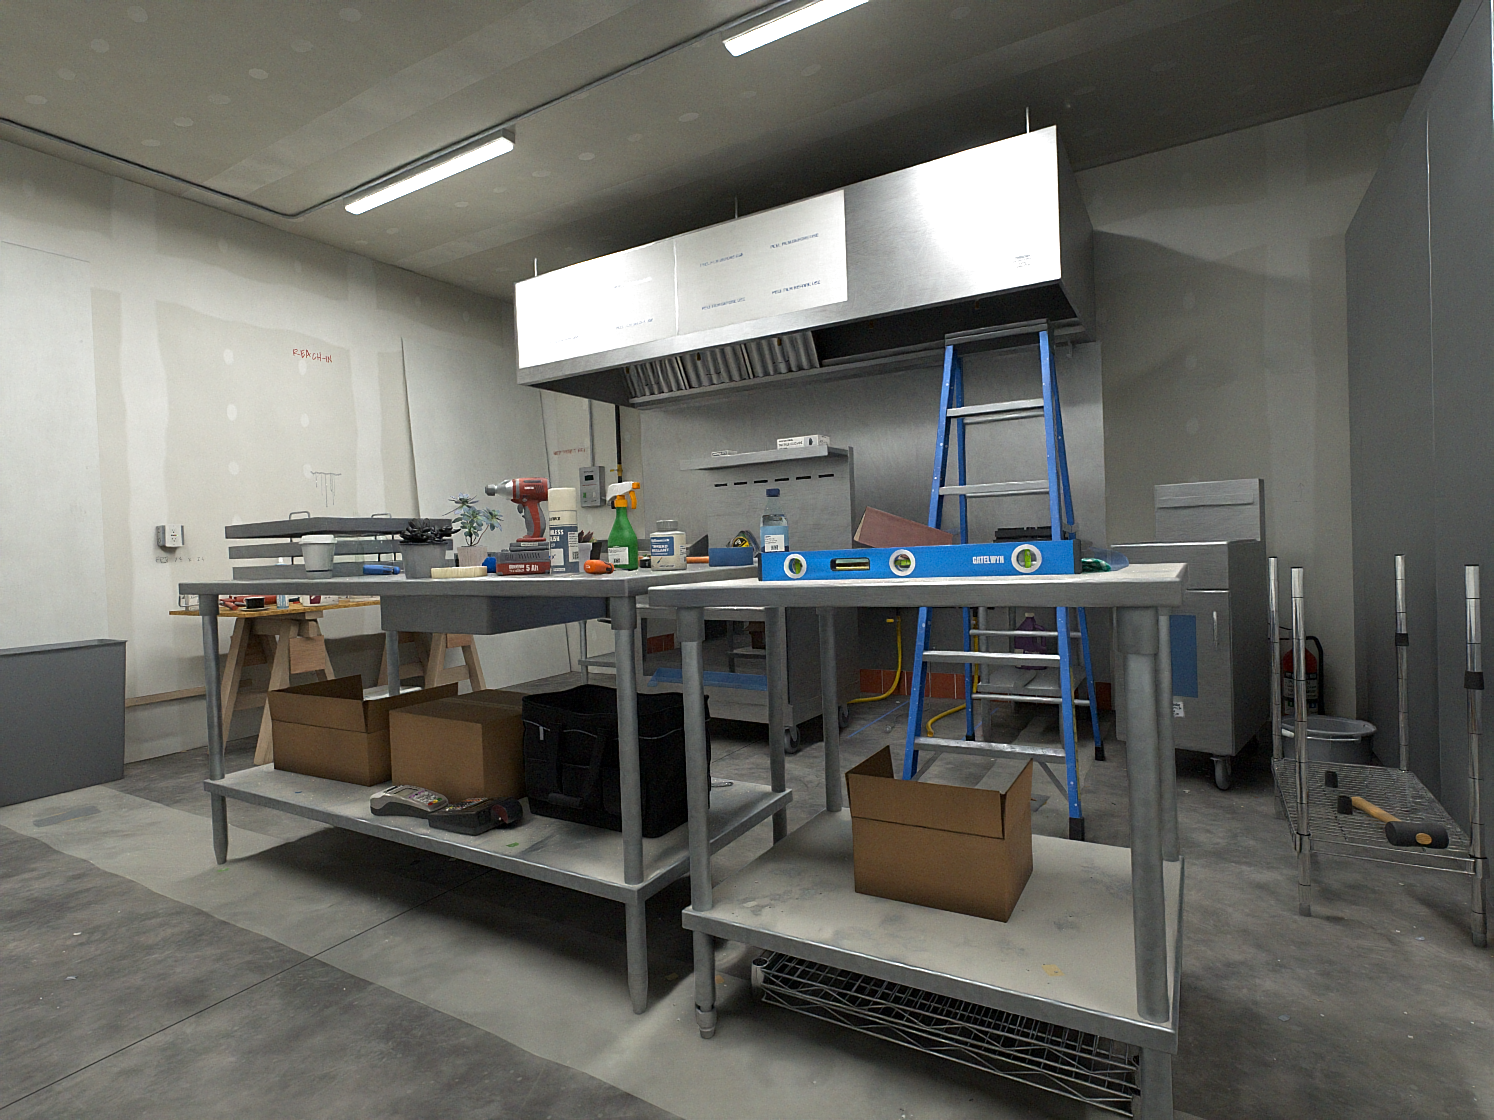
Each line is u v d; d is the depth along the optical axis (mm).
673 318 4027
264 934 1998
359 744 2343
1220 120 3657
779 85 3245
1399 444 2666
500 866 1766
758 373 4987
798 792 2968
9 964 1895
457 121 3425
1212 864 2203
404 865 2410
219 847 2463
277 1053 1514
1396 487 2722
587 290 4321
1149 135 3772
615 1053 1476
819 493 4035
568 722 1934
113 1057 1521
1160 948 1098
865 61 3103
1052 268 3077
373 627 4923
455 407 5434
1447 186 2098
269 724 3648
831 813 2039
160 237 3956
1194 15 2898
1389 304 2752
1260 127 3712
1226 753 2746
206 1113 1357
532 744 2010
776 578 1555
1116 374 4067
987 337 2847
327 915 2091
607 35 2888
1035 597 1132
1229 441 3820
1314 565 3663
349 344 4827
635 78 3159
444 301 5446
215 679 2460
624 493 1952
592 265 4296
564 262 5154
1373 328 3006
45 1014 1677
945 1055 1422
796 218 3645
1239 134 3756
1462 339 2012
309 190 4016
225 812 2479
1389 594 2864
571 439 6050
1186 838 2394
